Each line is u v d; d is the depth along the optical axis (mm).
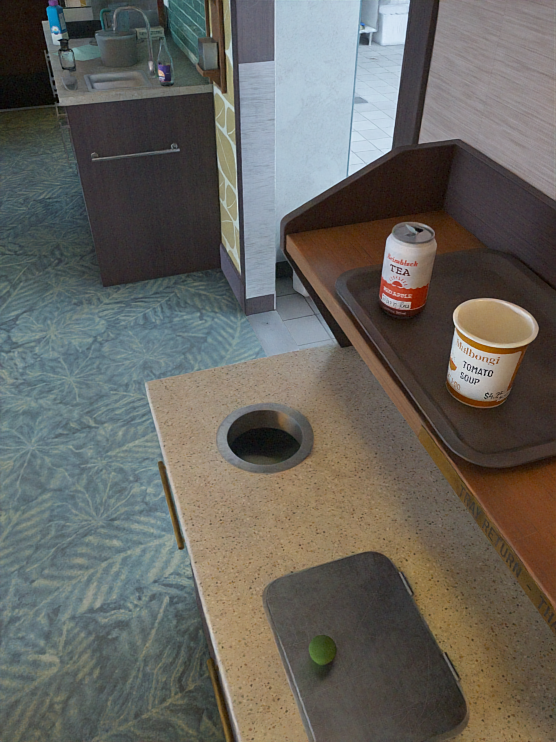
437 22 1076
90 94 2554
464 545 917
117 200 2858
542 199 896
